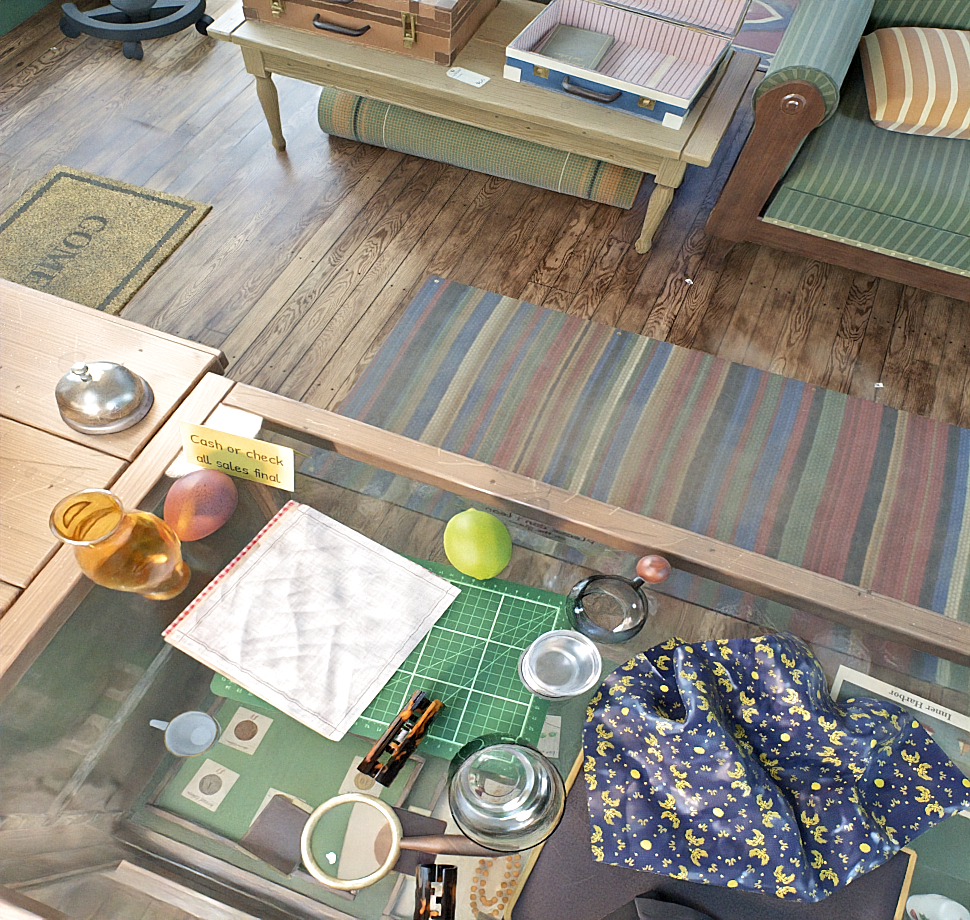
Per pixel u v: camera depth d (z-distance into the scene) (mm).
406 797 1075
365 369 1911
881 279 2144
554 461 1797
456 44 1851
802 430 1870
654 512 1740
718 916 561
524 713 639
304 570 691
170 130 2339
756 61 1934
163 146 2301
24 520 710
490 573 666
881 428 1882
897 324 2062
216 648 653
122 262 2047
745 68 1917
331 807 594
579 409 1874
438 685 647
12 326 823
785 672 599
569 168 2140
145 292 2011
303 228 2152
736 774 572
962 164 1730
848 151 1751
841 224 1798
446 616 678
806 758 607
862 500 1778
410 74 1849
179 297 2007
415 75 1847
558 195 2263
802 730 594
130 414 760
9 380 787
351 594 681
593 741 622
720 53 1804
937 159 1737
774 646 607
